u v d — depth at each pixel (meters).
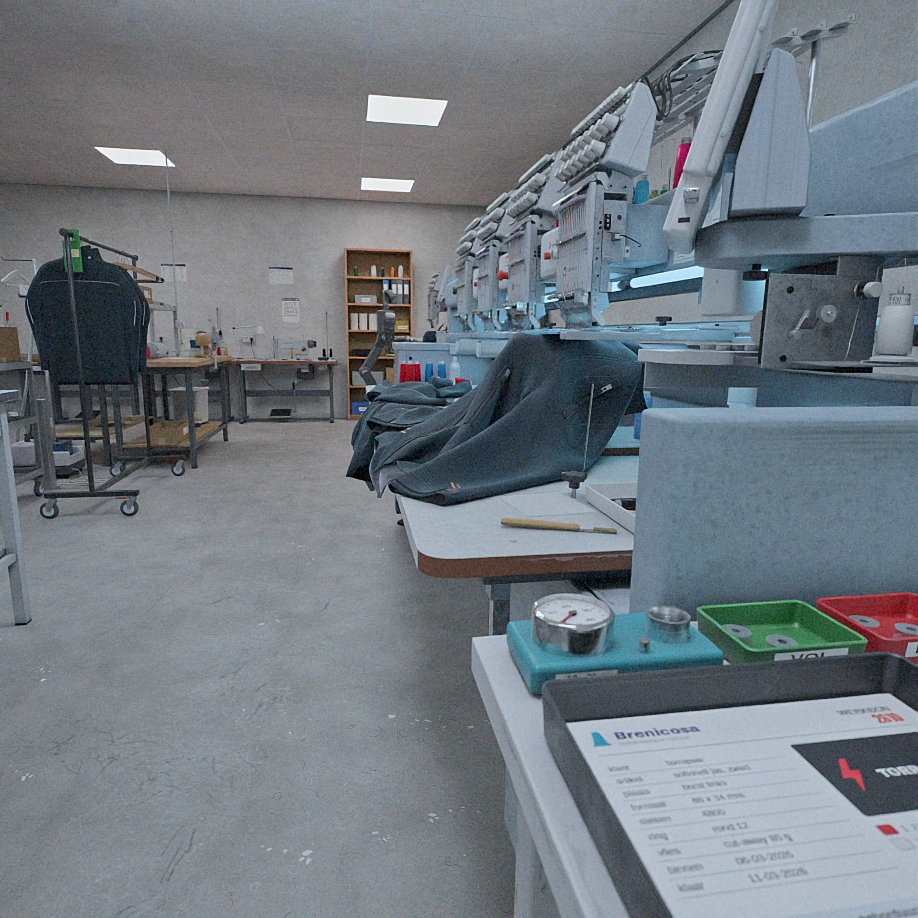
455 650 2.191
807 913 0.237
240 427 7.321
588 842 0.279
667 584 0.514
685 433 0.491
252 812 1.439
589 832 0.285
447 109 4.645
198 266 7.667
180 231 7.562
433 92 4.329
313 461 5.416
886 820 0.284
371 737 1.712
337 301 8.021
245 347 7.932
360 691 1.932
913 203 0.732
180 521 3.648
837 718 0.360
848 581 0.544
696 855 0.263
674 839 0.271
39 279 3.536
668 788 0.302
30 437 4.974
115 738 1.694
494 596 1.279
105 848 1.333
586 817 0.284
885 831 0.277
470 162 6.063
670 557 0.509
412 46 3.644
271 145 5.594
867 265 0.757
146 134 5.322
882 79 2.263
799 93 0.712
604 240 1.238
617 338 1.142
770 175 0.735
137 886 1.243
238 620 2.400
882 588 0.551
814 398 1.144
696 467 0.498
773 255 0.770
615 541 0.788
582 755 0.288
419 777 1.559
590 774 0.276
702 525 0.509
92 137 5.428
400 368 3.155
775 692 0.376
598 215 1.228
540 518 0.884
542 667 0.386
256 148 5.690
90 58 3.858
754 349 0.914
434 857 1.321
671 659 0.400
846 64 2.424
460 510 0.919
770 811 0.288
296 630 2.325
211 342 5.422
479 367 3.296
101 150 5.819
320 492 4.358
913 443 0.529
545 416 1.196
